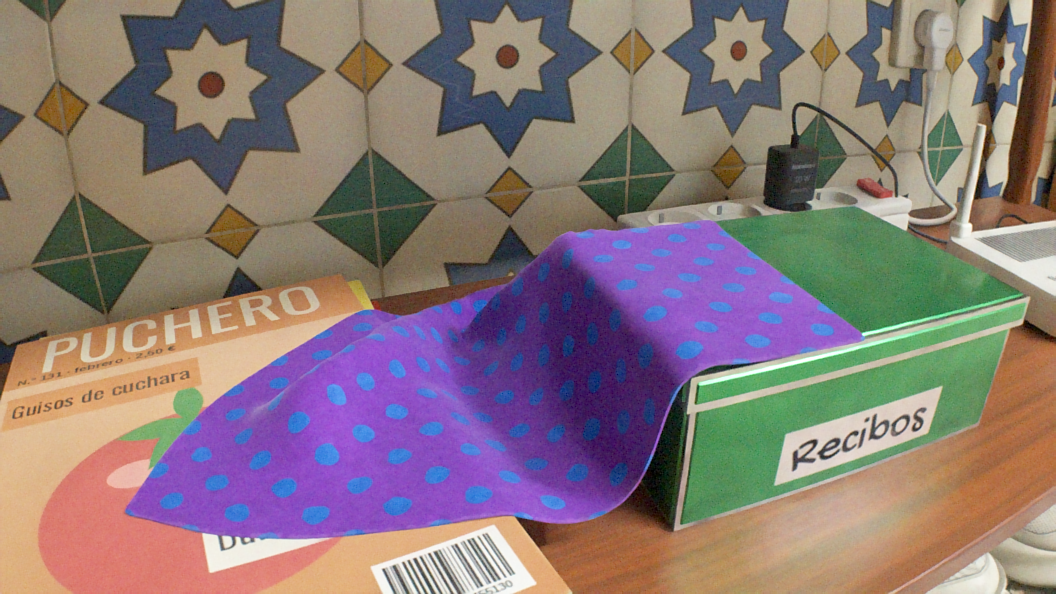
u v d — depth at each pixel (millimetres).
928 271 320
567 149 523
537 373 340
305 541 232
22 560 207
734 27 535
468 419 315
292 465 262
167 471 259
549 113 506
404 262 509
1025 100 651
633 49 511
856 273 318
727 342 256
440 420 297
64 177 391
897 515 278
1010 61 688
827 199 575
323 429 273
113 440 277
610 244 345
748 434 266
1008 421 333
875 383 281
